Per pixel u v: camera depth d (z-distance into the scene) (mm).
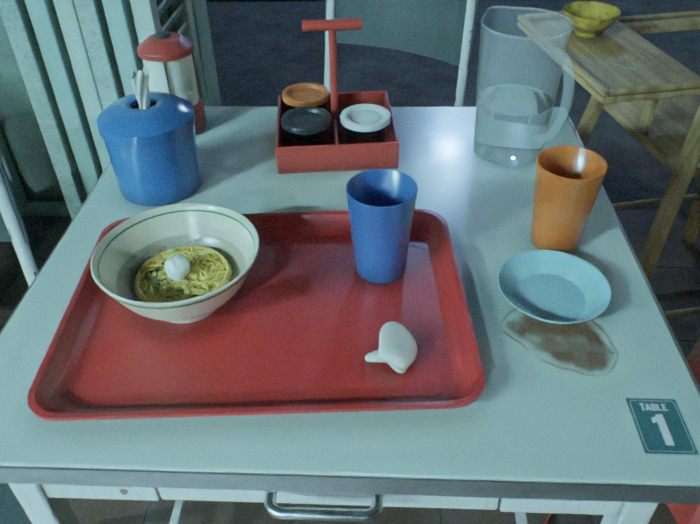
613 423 584
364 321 687
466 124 1035
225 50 3320
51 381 618
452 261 732
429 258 768
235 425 590
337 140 915
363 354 651
